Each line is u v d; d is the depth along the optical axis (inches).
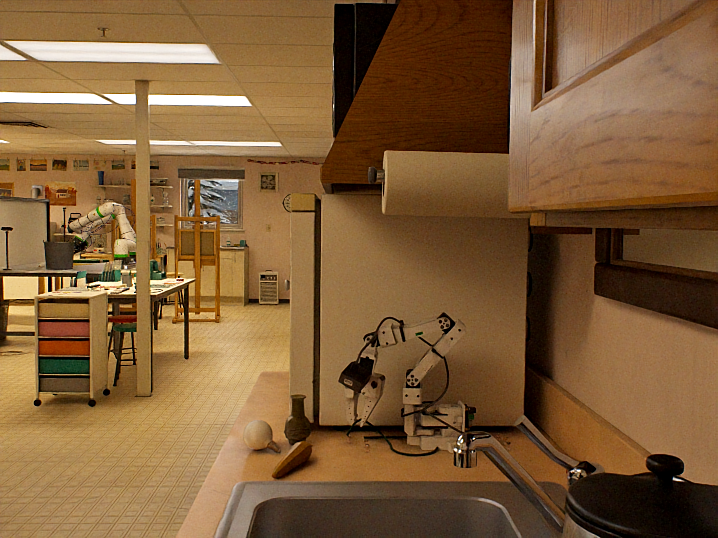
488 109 49.97
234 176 478.11
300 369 57.65
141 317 222.87
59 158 475.89
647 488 19.77
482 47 49.72
